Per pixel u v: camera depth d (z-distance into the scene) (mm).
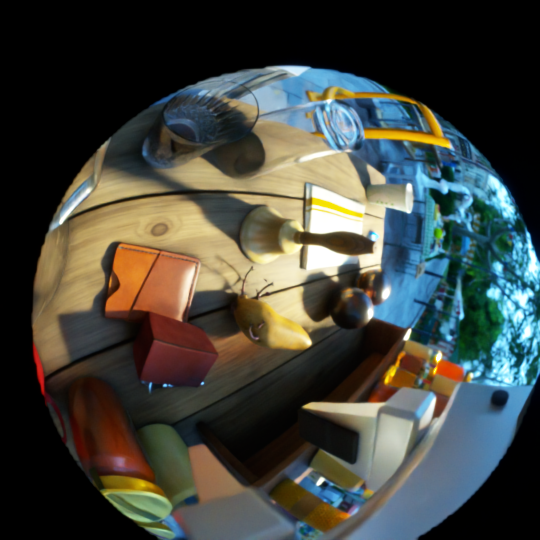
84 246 123
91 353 157
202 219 215
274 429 480
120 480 73
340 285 490
